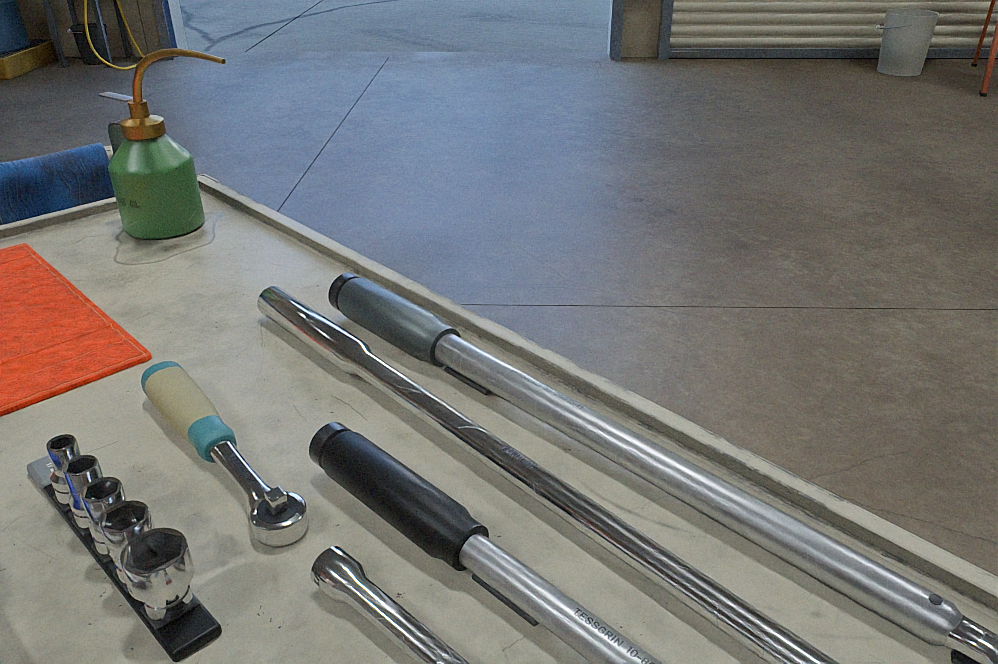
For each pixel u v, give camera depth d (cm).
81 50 549.5
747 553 45.3
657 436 54.5
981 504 172.2
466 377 59.4
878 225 304.1
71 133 413.5
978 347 227.7
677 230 300.9
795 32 551.7
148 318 69.0
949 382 212.5
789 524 43.7
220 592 43.0
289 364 62.6
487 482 50.6
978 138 398.3
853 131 409.7
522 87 493.2
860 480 179.1
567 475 51.1
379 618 39.7
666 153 380.3
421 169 362.2
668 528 47.0
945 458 185.5
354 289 65.7
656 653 39.6
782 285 261.5
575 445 53.7
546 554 45.3
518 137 403.6
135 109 79.6
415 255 282.9
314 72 531.5
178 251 81.0
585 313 246.0
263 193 336.9
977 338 232.0
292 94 481.1
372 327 64.1
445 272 271.1
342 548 43.2
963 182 344.1
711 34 554.1
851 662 39.1
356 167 365.1
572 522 45.8
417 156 378.3
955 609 39.1
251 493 47.6
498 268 273.5
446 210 319.4
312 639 40.4
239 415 56.8
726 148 386.5
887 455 186.6
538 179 350.1
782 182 345.3
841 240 292.3
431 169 362.2
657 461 48.5
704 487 46.5
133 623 41.3
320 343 61.6
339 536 46.6
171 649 39.1
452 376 61.0
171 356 63.7
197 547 45.9
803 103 457.4
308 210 320.1
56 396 59.0
